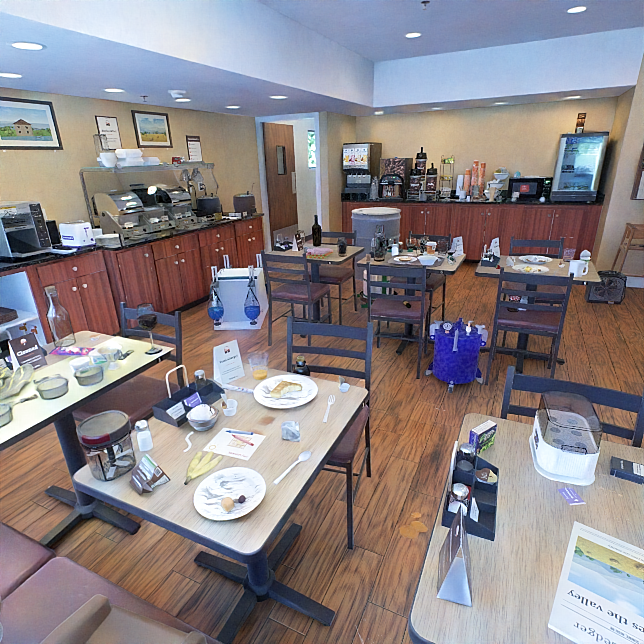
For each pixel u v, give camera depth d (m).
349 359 3.399
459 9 3.439
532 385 1.434
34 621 1.073
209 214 5.040
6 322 3.069
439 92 5.096
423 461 2.250
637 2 3.453
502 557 0.885
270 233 6.863
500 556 0.887
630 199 4.660
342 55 4.472
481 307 4.434
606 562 0.860
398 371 3.186
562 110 5.540
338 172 6.364
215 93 3.905
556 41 4.472
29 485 2.178
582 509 0.996
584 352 3.393
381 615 1.509
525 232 5.627
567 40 4.431
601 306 4.352
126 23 2.185
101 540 1.846
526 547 0.906
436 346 2.917
